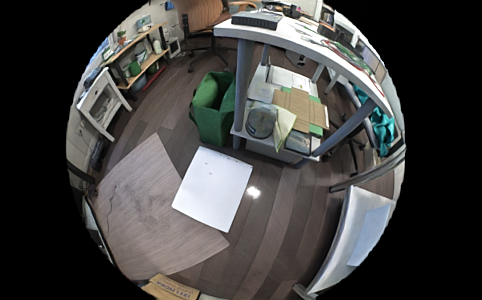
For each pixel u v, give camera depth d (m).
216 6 0.521
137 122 0.916
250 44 0.260
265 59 0.833
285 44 0.197
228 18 0.721
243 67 0.326
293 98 0.723
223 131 0.724
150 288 0.230
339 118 1.014
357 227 0.425
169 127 0.902
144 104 0.994
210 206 0.623
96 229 0.410
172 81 1.107
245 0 0.818
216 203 0.630
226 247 0.616
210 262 0.568
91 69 0.390
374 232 0.265
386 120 0.343
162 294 0.235
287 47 0.202
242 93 0.421
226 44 1.443
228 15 0.784
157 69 1.187
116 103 0.787
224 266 0.561
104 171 0.728
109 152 0.798
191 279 0.495
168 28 1.119
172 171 0.776
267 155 0.831
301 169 0.812
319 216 0.685
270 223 0.679
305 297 0.240
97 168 0.678
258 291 0.465
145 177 0.747
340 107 1.079
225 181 0.677
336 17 0.488
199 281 0.494
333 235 0.617
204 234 0.640
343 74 0.189
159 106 0.980
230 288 0.481
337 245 0.404
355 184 0.509
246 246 0.621
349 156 0.861
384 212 0.264
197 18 0.609
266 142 0.632
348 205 0.494
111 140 0.814
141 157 0.799
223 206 0.626
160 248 0.570
